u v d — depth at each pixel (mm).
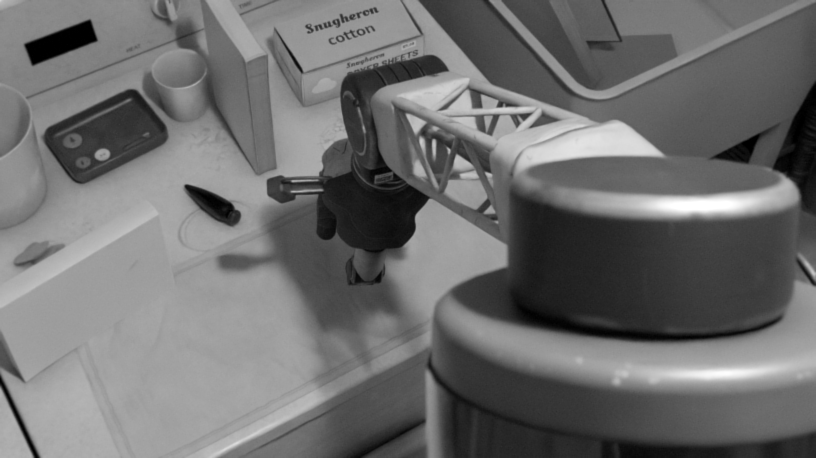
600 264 259
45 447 1222
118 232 1219
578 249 261
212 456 1222
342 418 1326
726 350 254
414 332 1313
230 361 1285
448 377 276
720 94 1809
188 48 1555
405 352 1299
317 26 1502
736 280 258
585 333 266
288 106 1502
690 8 2165
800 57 1867
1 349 1287
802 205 2596
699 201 255
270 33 1577
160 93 1454
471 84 911
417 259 1369
